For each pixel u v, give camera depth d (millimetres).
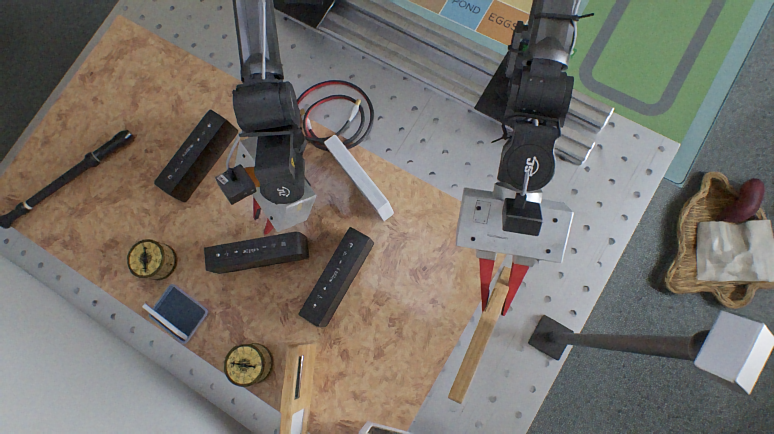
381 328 979
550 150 573
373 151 1056
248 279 1026
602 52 1832
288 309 1005
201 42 1152
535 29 626
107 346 954
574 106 989
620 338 536
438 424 933
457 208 1011
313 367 972
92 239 1080
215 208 1065
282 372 981
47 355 793
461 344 958
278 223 794
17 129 2026
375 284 997
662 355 437
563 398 1613
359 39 1067
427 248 1001
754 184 1582
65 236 1088
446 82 1027
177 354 1011
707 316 1618
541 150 575
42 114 1157
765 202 1671
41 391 691
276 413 967
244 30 671
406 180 1034
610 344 565
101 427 692
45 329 874
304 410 950
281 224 793
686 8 1833
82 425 671
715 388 1573
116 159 1113
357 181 938
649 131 1004
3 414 602
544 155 576
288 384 852
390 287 993
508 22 1895
